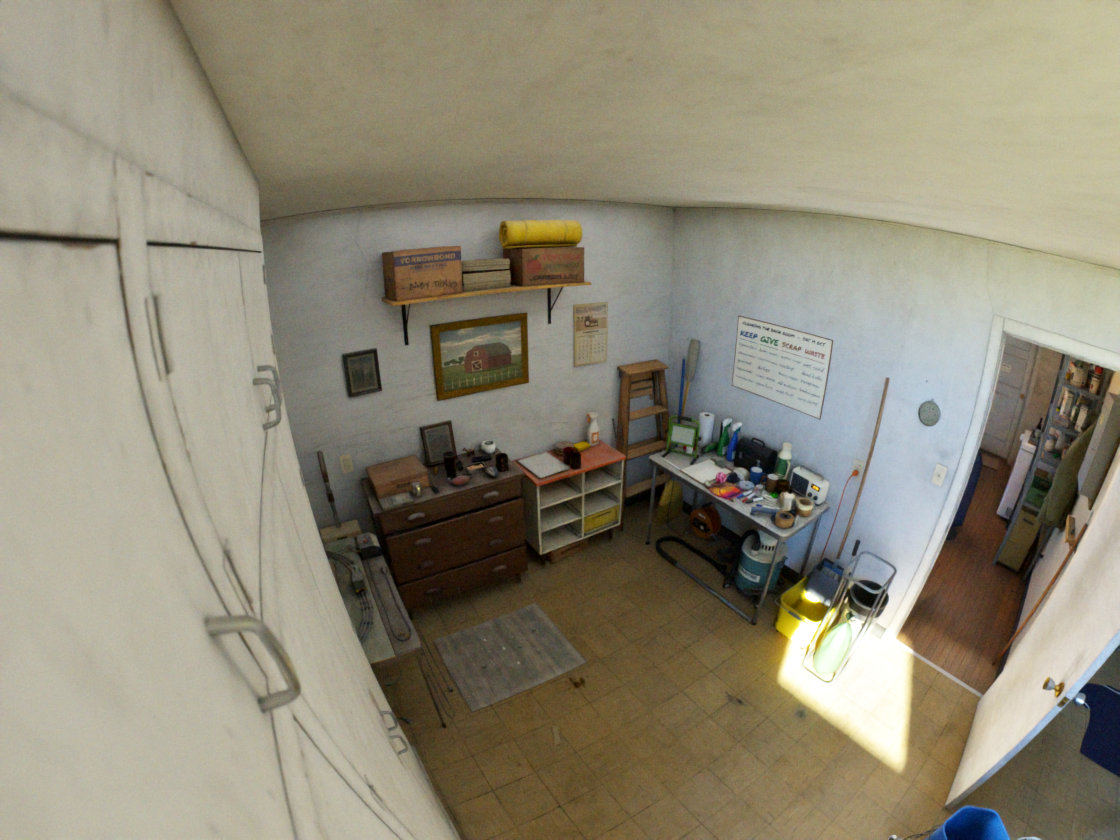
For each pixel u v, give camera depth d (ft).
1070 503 6.064
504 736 6.524
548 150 3.495
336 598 3.931
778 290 8.716
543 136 2.929
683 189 6.299
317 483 8.280
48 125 0.238
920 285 6.044
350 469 8.567
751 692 7.110
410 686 7.368
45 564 0.227
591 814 5.168
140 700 0.305
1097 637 2.592
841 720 6.127
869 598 7.782
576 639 8.649
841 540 8.474
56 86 0.245
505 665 7.987
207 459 0.929
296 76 1.202
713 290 10.238
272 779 0.564
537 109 2.196
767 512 8.179
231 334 1.530
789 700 6.792
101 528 0.350
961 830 3.171
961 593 8.308
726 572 10.058
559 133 2.838
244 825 0.375
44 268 0.269
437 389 8.988
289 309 7.003
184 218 0.858
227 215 1.578
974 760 4.038
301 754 0.822
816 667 7.186
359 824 0.935
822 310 7.939
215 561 0.788
